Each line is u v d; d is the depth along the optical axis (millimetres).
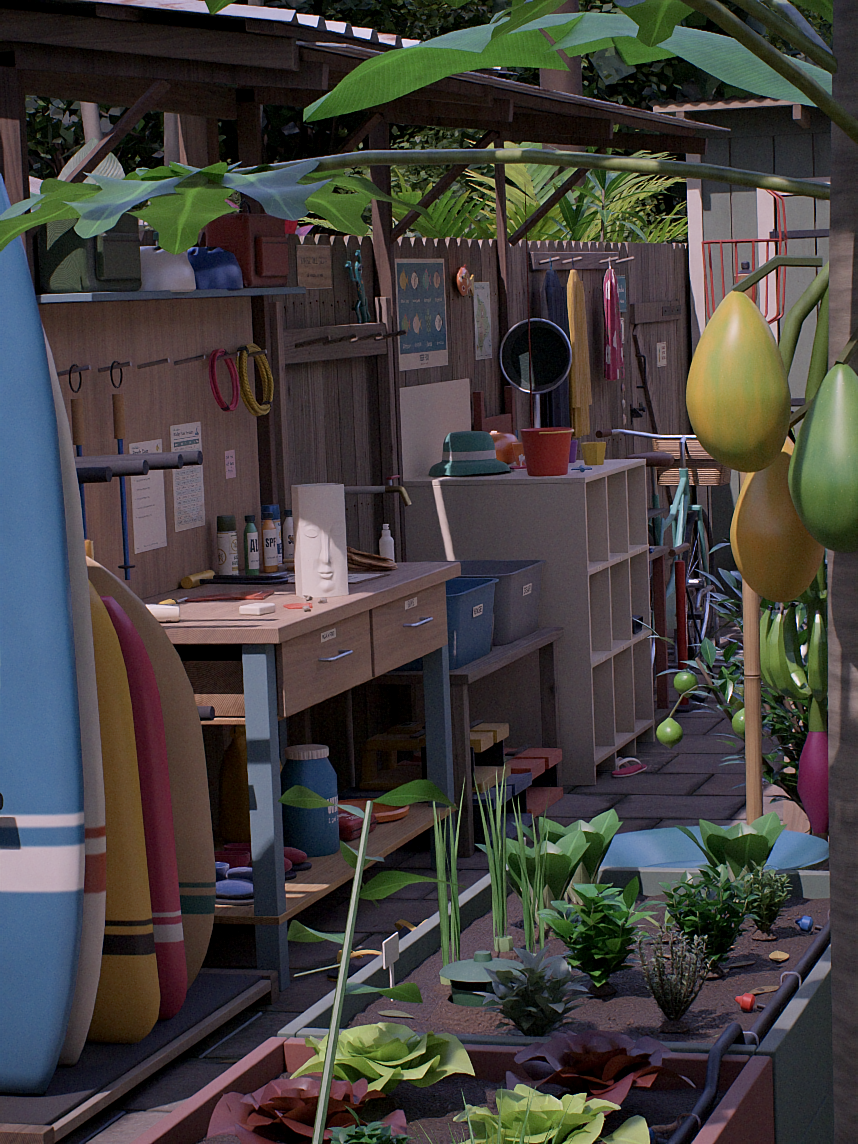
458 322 10251
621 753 9924
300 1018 3496
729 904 3783
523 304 11098
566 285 11749
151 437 7429
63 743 5487
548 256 11390
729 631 13314
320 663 6963
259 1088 3315
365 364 9240
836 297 2341
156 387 7465
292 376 8573
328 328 8687
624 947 3708
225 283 7488
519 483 9319
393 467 9272
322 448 8828
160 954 6153
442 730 8026
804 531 2443
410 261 9697
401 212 17282
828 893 4222
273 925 6719
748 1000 3566
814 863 4444
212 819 7916
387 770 8670
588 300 12102
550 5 3010
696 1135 3067
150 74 6518
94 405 7083
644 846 4723
